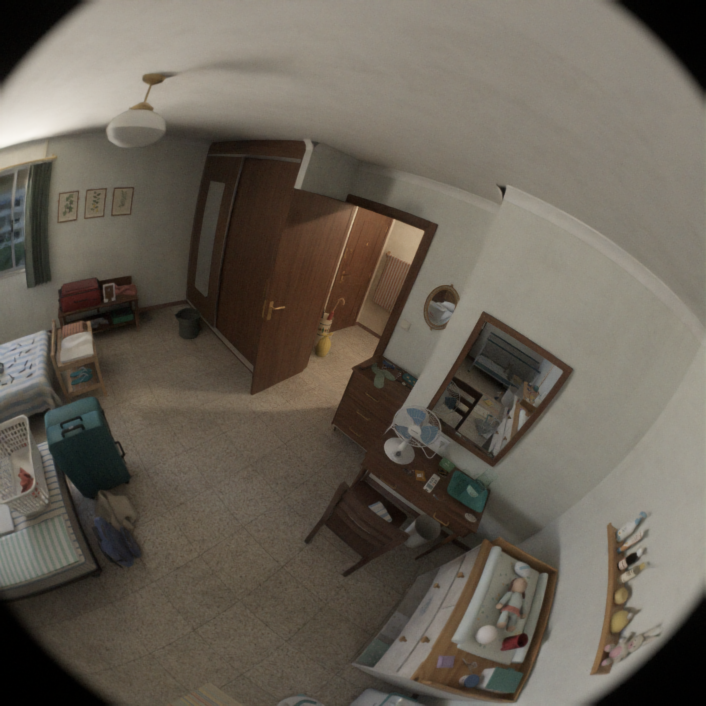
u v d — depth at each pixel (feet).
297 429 8.224
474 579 2.845
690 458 1.265
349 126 3.650
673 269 1.560
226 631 2.689
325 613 3.719
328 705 1.574
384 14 0.722
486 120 1.781
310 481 6.754
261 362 8.274
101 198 6.098
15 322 4.603
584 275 3.255
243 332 9.494
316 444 7.956
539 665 0.973
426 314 7.246
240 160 7.469
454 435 5.316
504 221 3.873
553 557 3.176
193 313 10.329
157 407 6.771
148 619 2.096
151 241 9.005
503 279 4.163
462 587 2.855
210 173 8.738
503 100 1.288
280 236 6.218
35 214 3.745
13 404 2.809
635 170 0.909
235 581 3.787
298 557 4.788
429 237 6.636
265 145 6.615
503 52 0.722
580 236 3.105
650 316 2.552
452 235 6.305
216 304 10.149
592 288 3.212
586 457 3.655
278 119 4.003
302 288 8.024
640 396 2.842
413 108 2.194
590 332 3.382
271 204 7.202
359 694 1.925
